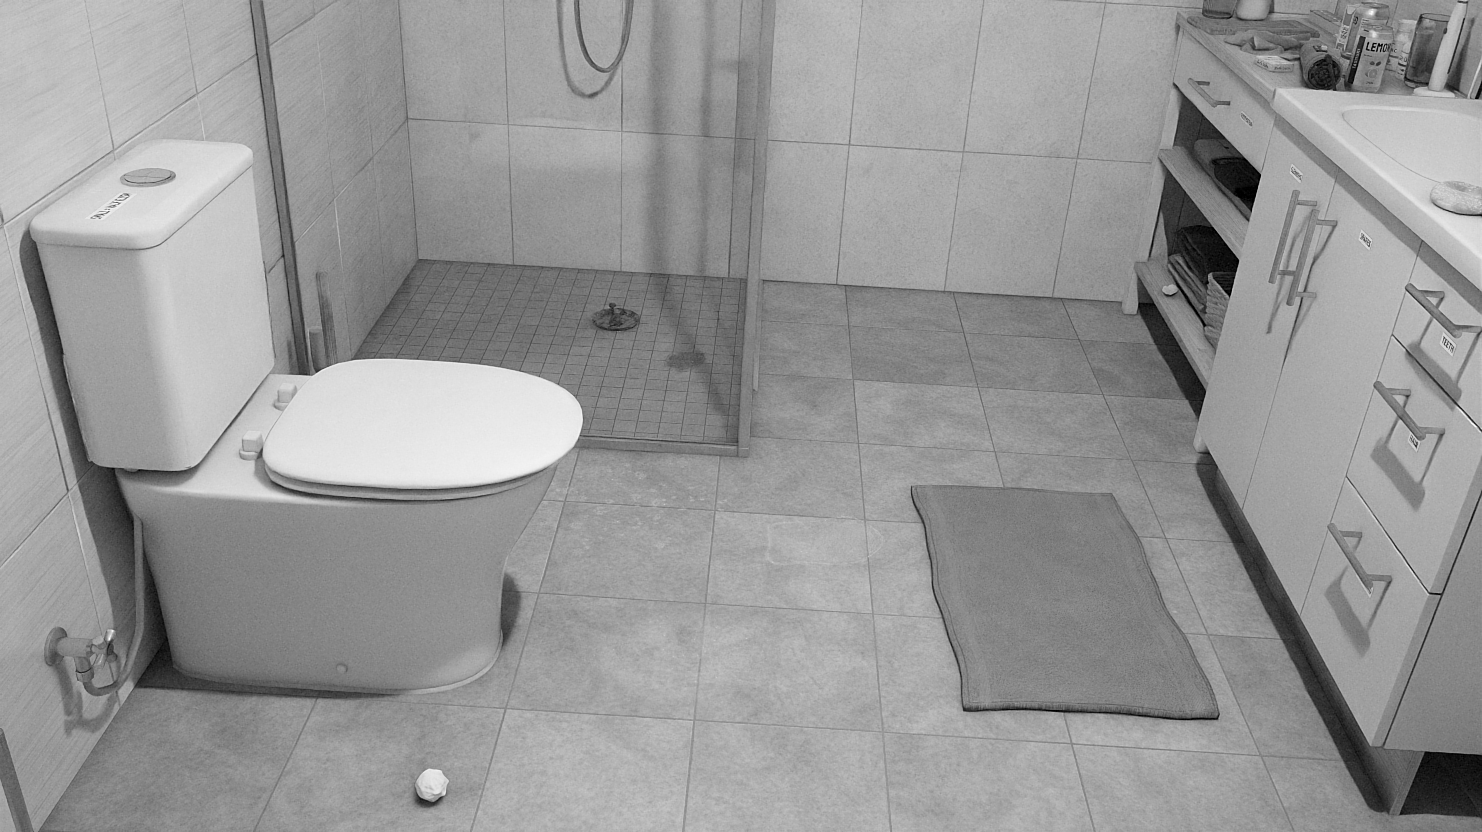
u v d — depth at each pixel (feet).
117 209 5.536
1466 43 8.461
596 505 8.441
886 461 9.113
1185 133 11.001
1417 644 5.886
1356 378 6.560
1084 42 10.664
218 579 6.431
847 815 6.218
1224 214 9.454
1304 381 7.177
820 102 10.982
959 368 10.439
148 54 6.469
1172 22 10.562
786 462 9.033
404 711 6.686
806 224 11.516
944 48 10.728
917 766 6.526
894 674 7.132
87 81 5.907
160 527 6.191
